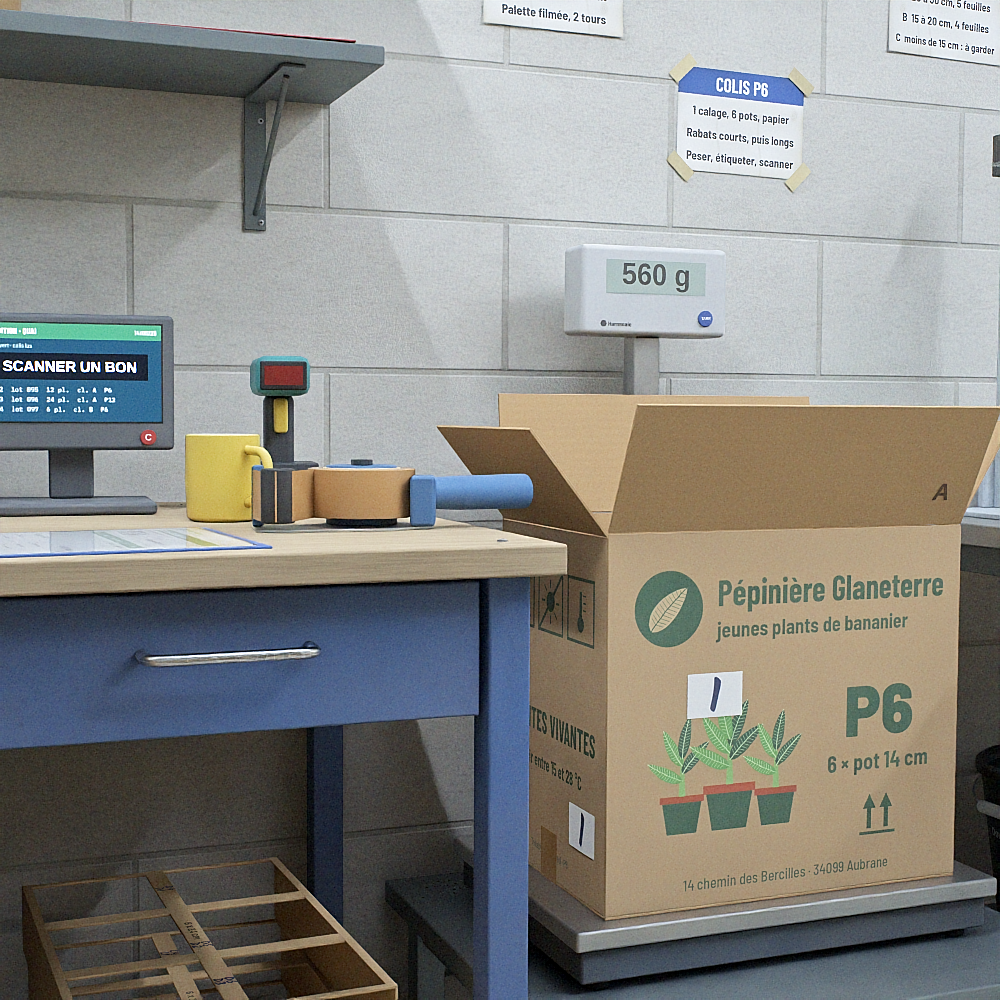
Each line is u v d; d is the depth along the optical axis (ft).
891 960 5.739
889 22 7.485
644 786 5.467
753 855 5.651
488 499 4.941
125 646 4.002
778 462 5.455
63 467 5.658
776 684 5.648
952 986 5.481
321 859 6.364
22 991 6.216
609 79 6.957
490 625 4.362
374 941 6.766
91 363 5.587
